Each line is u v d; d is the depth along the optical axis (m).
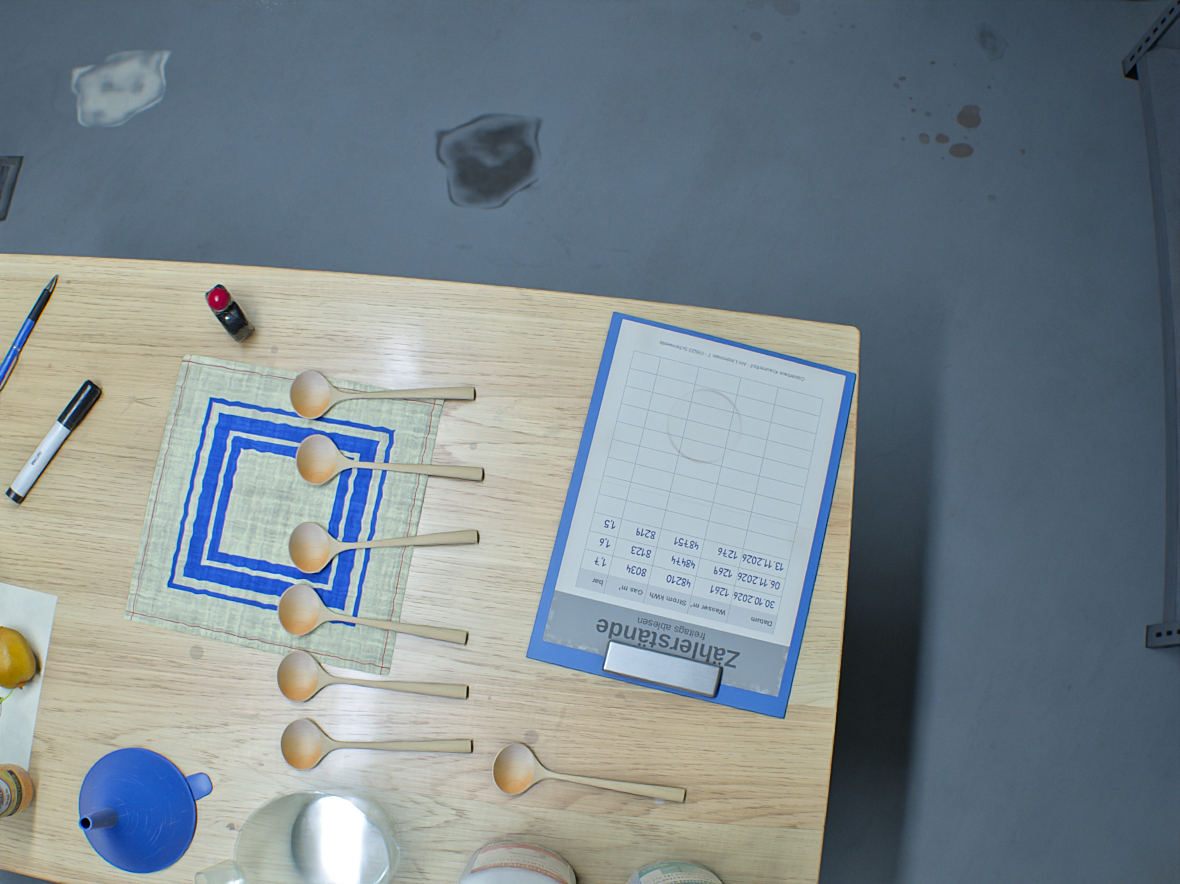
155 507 0.996
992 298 1.941
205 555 0.990
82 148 1.974
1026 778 1.796
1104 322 1.938
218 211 1.951
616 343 1.026
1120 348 1.930
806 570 0.993
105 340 1.025
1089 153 2.000
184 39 2.015
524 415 1.017
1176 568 1.763
